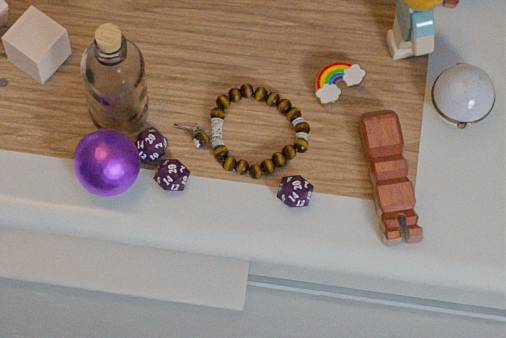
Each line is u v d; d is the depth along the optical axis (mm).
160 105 786
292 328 918
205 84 791
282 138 779
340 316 870
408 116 784
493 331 851
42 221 769
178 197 767
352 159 775
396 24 776
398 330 882
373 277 768
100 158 730
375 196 756
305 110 785
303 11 807
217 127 772
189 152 776
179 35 802
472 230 760
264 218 763
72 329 1018
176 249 773
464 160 775
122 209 765
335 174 771
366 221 762
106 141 733
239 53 797
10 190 769
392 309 830
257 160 774
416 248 757
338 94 777
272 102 777
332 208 765
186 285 767
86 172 735
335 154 776
